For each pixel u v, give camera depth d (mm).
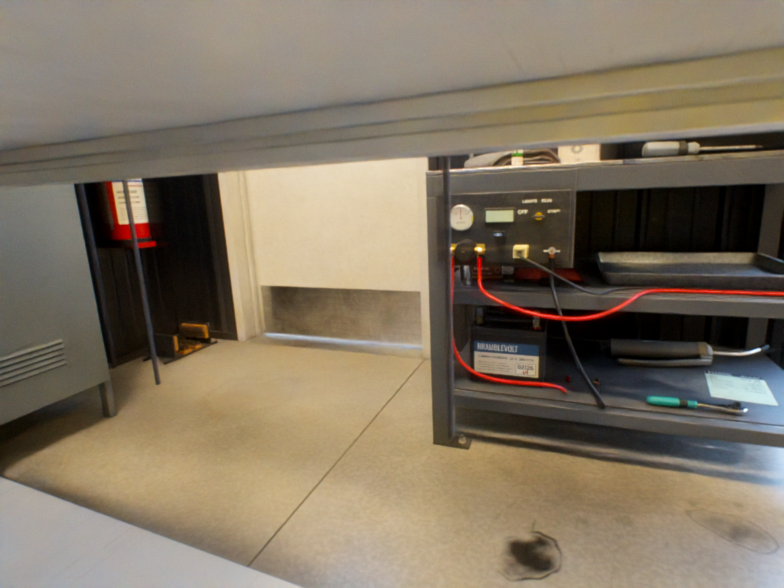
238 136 426
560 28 216
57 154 533
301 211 2055
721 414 1035
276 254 2153
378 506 1001
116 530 627
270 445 1266
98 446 1298
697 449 1163
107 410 1463
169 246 2168
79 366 1343
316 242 2062
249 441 1291
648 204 1488
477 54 252
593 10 196
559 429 1287
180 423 1413
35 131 441
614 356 1409
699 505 963
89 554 585
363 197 1933
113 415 1474
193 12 179
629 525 915
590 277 1219
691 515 935
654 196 1483
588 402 1118
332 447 1243
